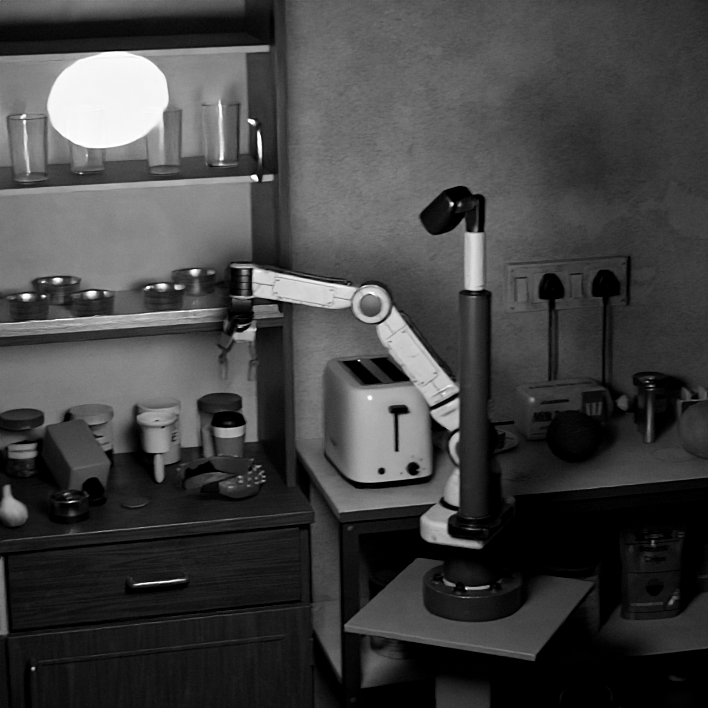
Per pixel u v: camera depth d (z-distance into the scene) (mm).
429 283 3873
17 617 3395
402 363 3231
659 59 3864
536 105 3830
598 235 3930
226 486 3460
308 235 3790
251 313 3348
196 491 3567
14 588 3380
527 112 3829
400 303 3869
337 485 3602
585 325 3973
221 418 3643
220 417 3648
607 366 4008
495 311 3920
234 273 3226
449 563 3295
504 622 3259
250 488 3487
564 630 3759
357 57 3722
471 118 3806
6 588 3398
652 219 3948
